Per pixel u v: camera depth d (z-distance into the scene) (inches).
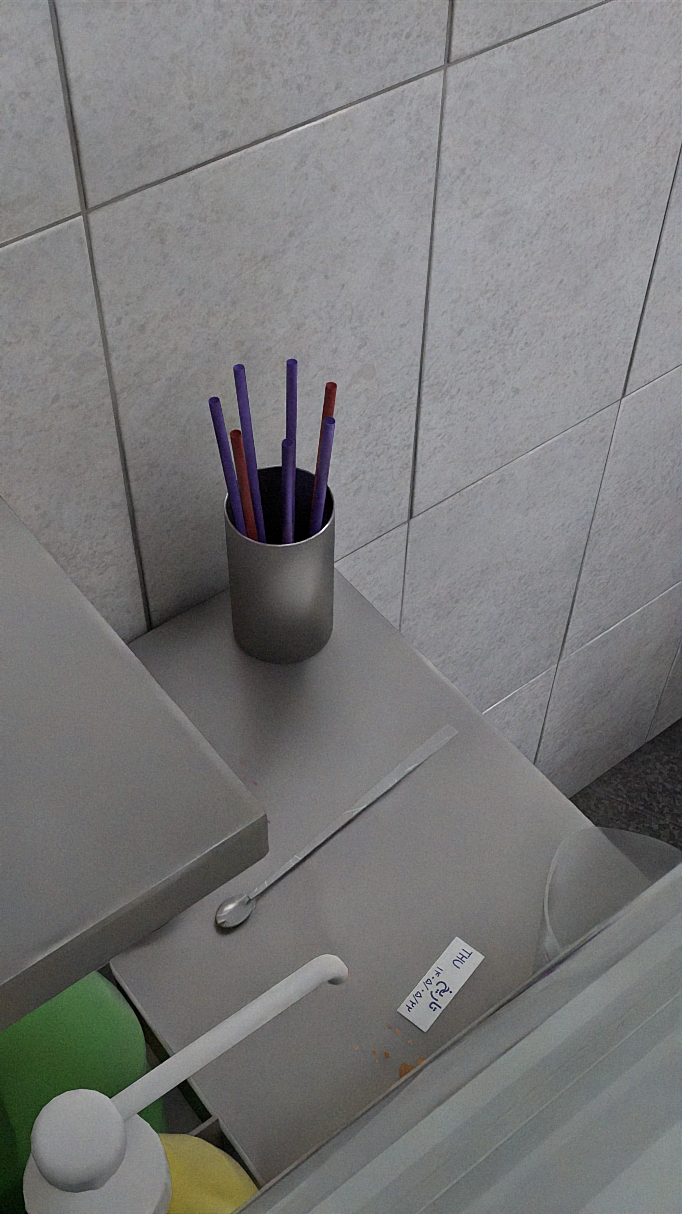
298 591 34.35
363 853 33.10
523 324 40.88
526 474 47.12
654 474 53.92
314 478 34.46
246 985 30.90
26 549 11.97
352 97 30.46
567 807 34.02
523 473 46.94
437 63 31.47
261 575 33.81
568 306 41.83
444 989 30.86
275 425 36.39
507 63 33.00
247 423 32.84
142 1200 17.90
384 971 31.17
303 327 34.52
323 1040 30.11
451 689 36.28
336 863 32.92
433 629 50.33
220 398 34.25
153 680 11.11
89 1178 16.43
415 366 38.74
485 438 43.78
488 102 33.47
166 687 36.17
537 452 46.60
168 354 32.04
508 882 32.67
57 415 31.04
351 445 39.26
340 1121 28.99
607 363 45.68
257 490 34.44
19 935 9.64
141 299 30.36
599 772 74.69
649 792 74.72
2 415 29.98
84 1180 16.42
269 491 35.24
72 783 10.45
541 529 50.64
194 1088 27.45
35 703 10.92
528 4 32.10
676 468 54.91
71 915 9.75
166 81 27.00
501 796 34.19
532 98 34.43
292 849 33.14
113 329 30.41
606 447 49.67
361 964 31.27
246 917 31.76
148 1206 17.85
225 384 34.03
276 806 33.90
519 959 31.41
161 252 29.84
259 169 30.09
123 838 10.15
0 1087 21.47
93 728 10.78
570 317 42.32
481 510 46.75
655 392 49.35
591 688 65.21
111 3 25.10
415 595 47.71
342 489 40.44
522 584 52.70
